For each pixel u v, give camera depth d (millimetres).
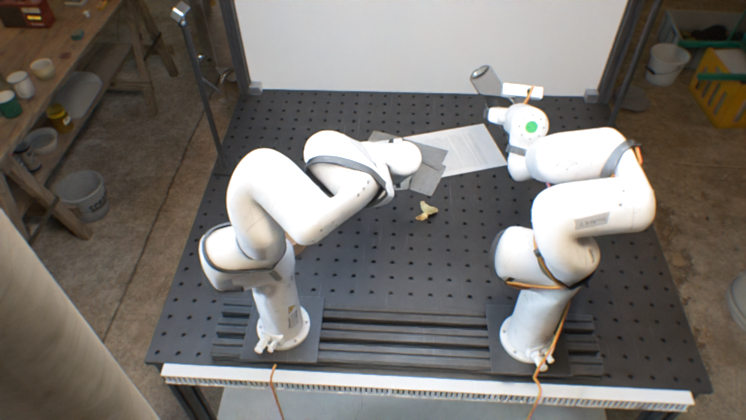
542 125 1125
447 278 1482
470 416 1867
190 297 1459
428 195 1688
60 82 2334
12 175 2196
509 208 1646
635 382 1276
